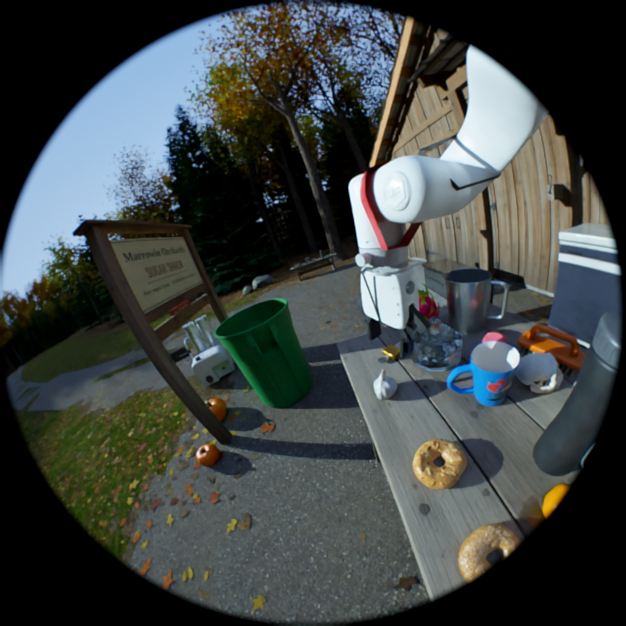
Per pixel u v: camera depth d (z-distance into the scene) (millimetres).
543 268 1379
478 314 455
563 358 239
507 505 142
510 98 66
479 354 319
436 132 1990
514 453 197
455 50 537
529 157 1038
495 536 109
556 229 1093
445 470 218
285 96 4712
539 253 1377
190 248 1718
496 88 68
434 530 164
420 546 152
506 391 259
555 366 216
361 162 7280
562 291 879
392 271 269
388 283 281
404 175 154
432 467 233
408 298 279
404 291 273
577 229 703
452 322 529
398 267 278
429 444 268
